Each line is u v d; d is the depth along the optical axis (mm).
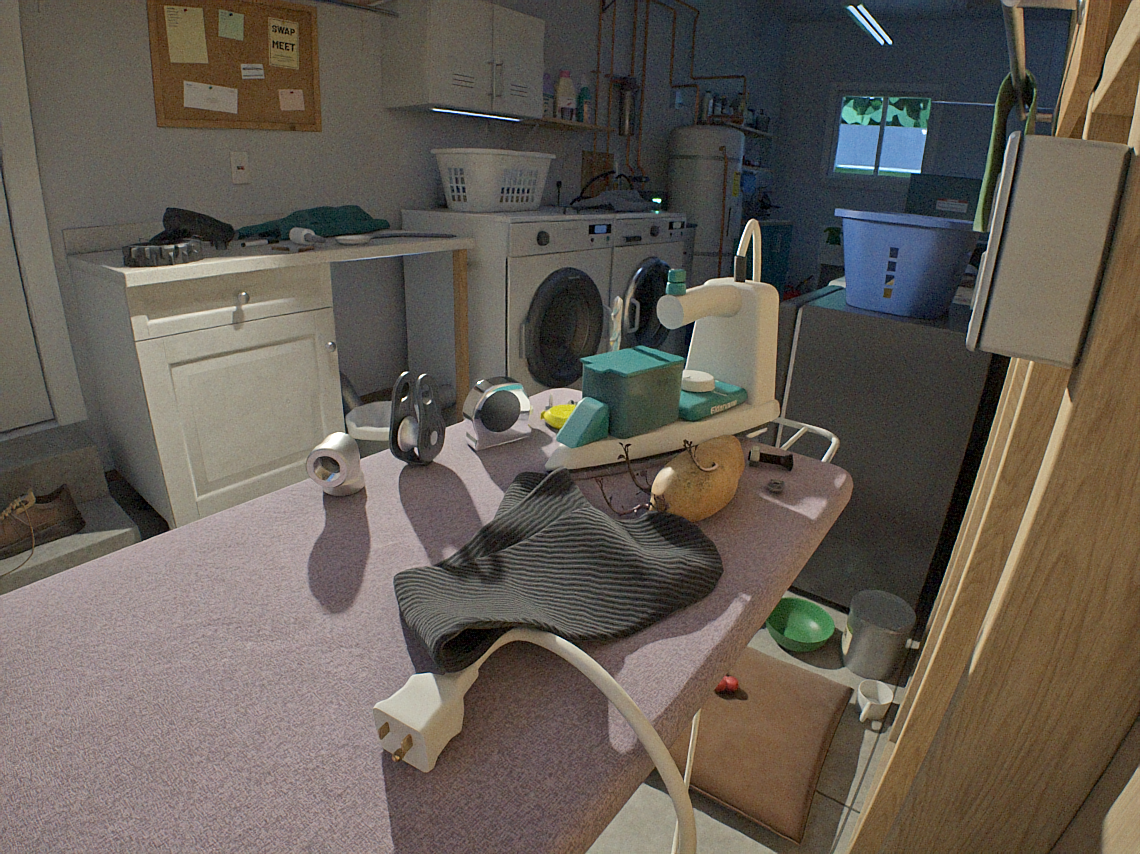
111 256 1671
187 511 1686
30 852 191
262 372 1775
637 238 2888
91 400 1897
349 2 1991
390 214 2669
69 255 1715
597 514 411
